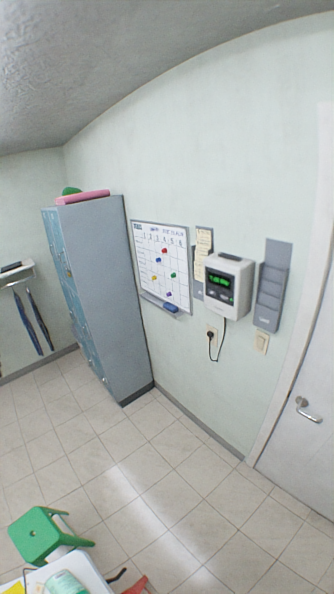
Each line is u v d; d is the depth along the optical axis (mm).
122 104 1020
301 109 474
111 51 521
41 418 1865
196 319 1260
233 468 1417
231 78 568
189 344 1417
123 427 1814
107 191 1298
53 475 1373
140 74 734
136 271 1599
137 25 397
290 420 960
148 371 2063
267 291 810
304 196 592
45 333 1998
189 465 1478
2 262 1912
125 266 1542
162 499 1250
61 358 2656
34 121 1029
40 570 430
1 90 563
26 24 279
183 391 1766
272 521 1014
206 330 1218
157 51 559
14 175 1714
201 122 741
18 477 1306
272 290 791
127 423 1851
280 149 582
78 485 1323
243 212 784
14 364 2278
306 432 898
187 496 1261
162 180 1041
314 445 878
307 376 811
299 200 609
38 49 404
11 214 1828
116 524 1080
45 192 1977
